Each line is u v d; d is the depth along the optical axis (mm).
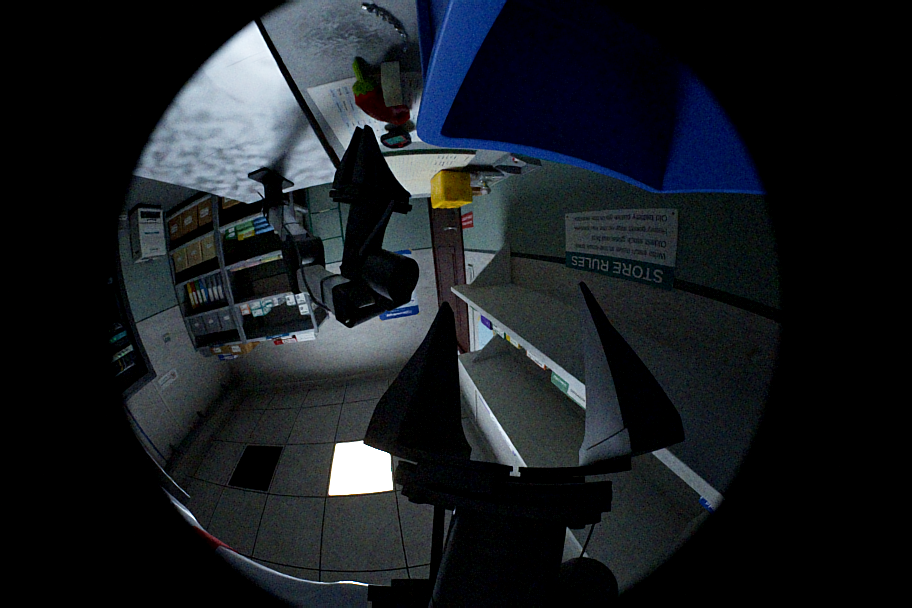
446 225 1618
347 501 1034
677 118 73
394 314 2457
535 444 459
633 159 113
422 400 87
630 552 116
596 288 426
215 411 1368
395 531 851
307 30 56
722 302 144
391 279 227
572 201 438
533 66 77
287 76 138
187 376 1173
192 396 1165
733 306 124
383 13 64
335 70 121
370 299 264
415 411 81
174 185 675
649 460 252
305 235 418
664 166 113
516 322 457
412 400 82
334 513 915
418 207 2192
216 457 1003
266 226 1467
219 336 1726
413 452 64
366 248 253
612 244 355
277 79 129
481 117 85
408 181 606
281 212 429
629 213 294
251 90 121
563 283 540
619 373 54
